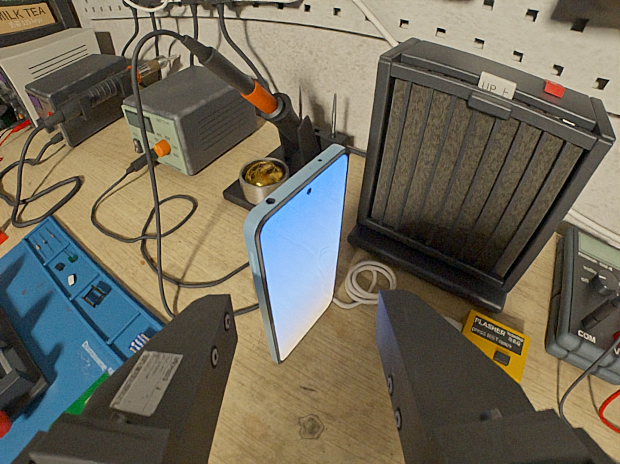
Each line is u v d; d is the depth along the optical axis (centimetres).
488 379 8.5
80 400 21.7
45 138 51.6
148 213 36.8
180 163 38.8
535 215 21.4
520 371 22.0
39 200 39.2
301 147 36.6
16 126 51.5
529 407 7.3
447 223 27.0
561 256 30.0
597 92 22.8
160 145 36.8
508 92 17.8
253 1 37.1
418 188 26.5
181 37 18.9
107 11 52.9
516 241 23.8
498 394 7.9
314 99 45.3
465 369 9.0
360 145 46.2
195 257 32.4
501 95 18.2
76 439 6.1
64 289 29.1
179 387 8.8
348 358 25.5
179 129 35.2
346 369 24.9
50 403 21.3
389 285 30.1
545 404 21.5
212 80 40.2
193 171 40.0
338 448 20.8
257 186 33.4
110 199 38.6
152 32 17.1
